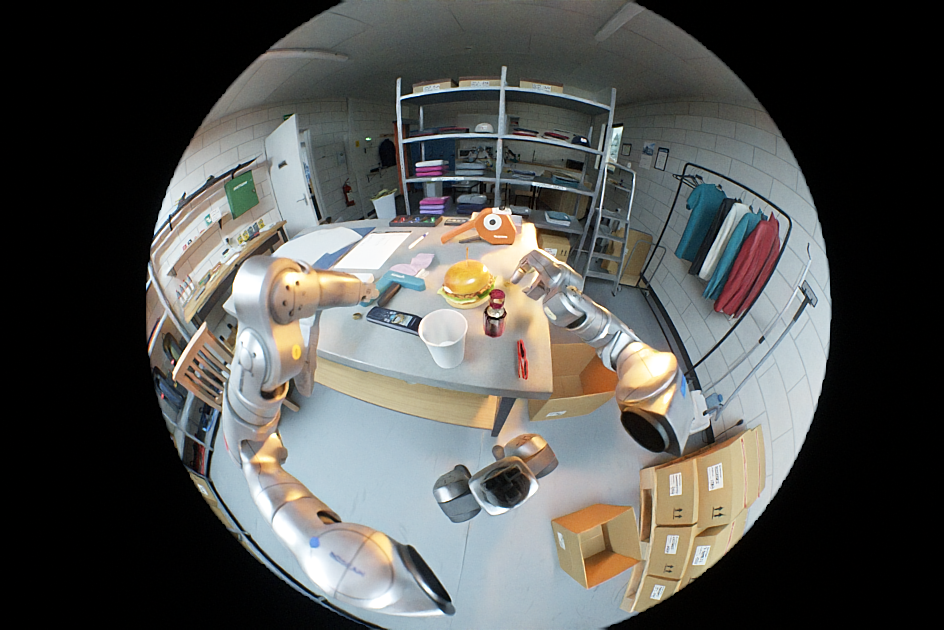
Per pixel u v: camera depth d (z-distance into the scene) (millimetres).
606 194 3197
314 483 623
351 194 2708
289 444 742
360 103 1980
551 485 808
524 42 755
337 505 574
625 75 858
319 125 1493
